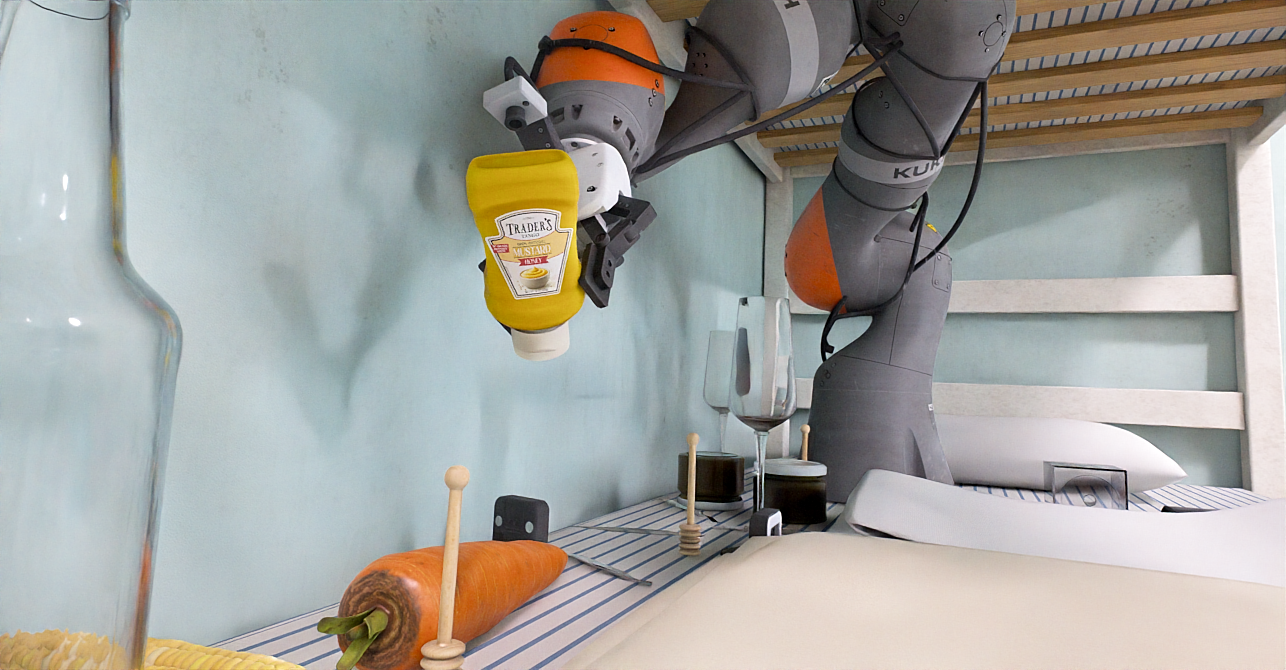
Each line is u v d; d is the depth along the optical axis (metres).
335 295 0.625
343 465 0.631
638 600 0.536
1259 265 1.524
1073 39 1.186
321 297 0.612
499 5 0.850
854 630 0.329
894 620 0.345
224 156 0.535
